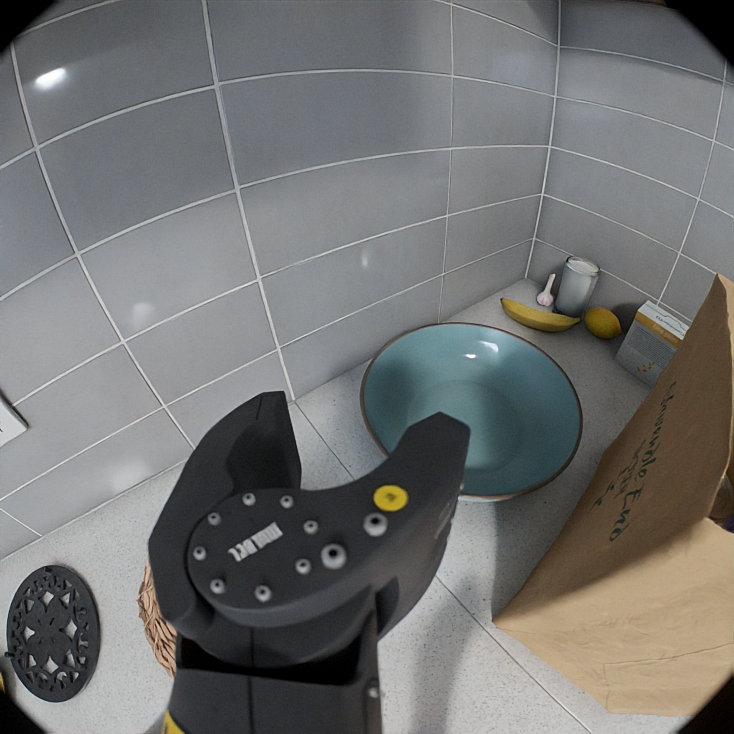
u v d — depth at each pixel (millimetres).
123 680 218
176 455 425
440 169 417
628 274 515
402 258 475
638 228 457
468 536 346
